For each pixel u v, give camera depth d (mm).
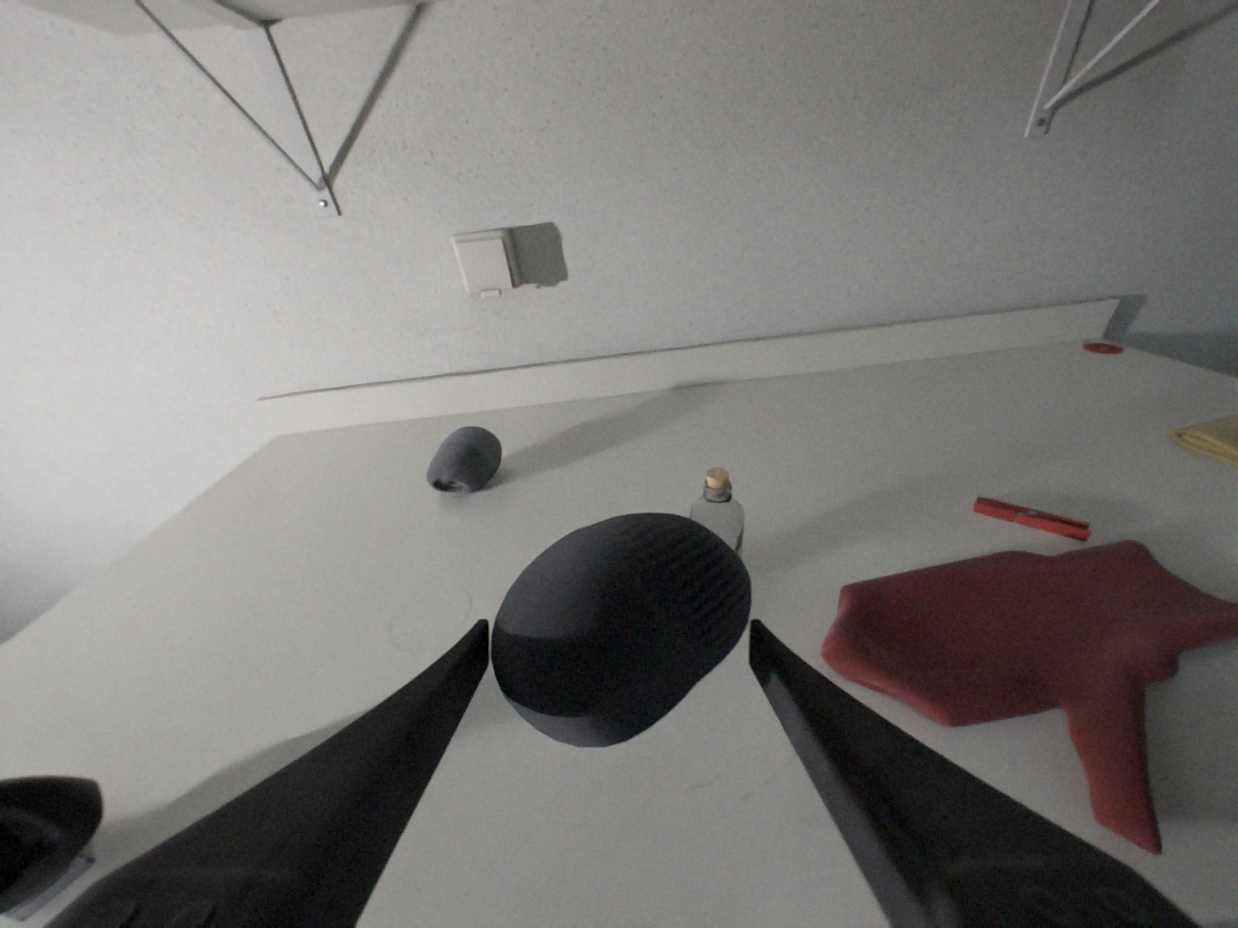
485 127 506
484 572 370
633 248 587
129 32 437
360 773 75
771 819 209
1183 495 367
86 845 215
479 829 217
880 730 87
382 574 380
